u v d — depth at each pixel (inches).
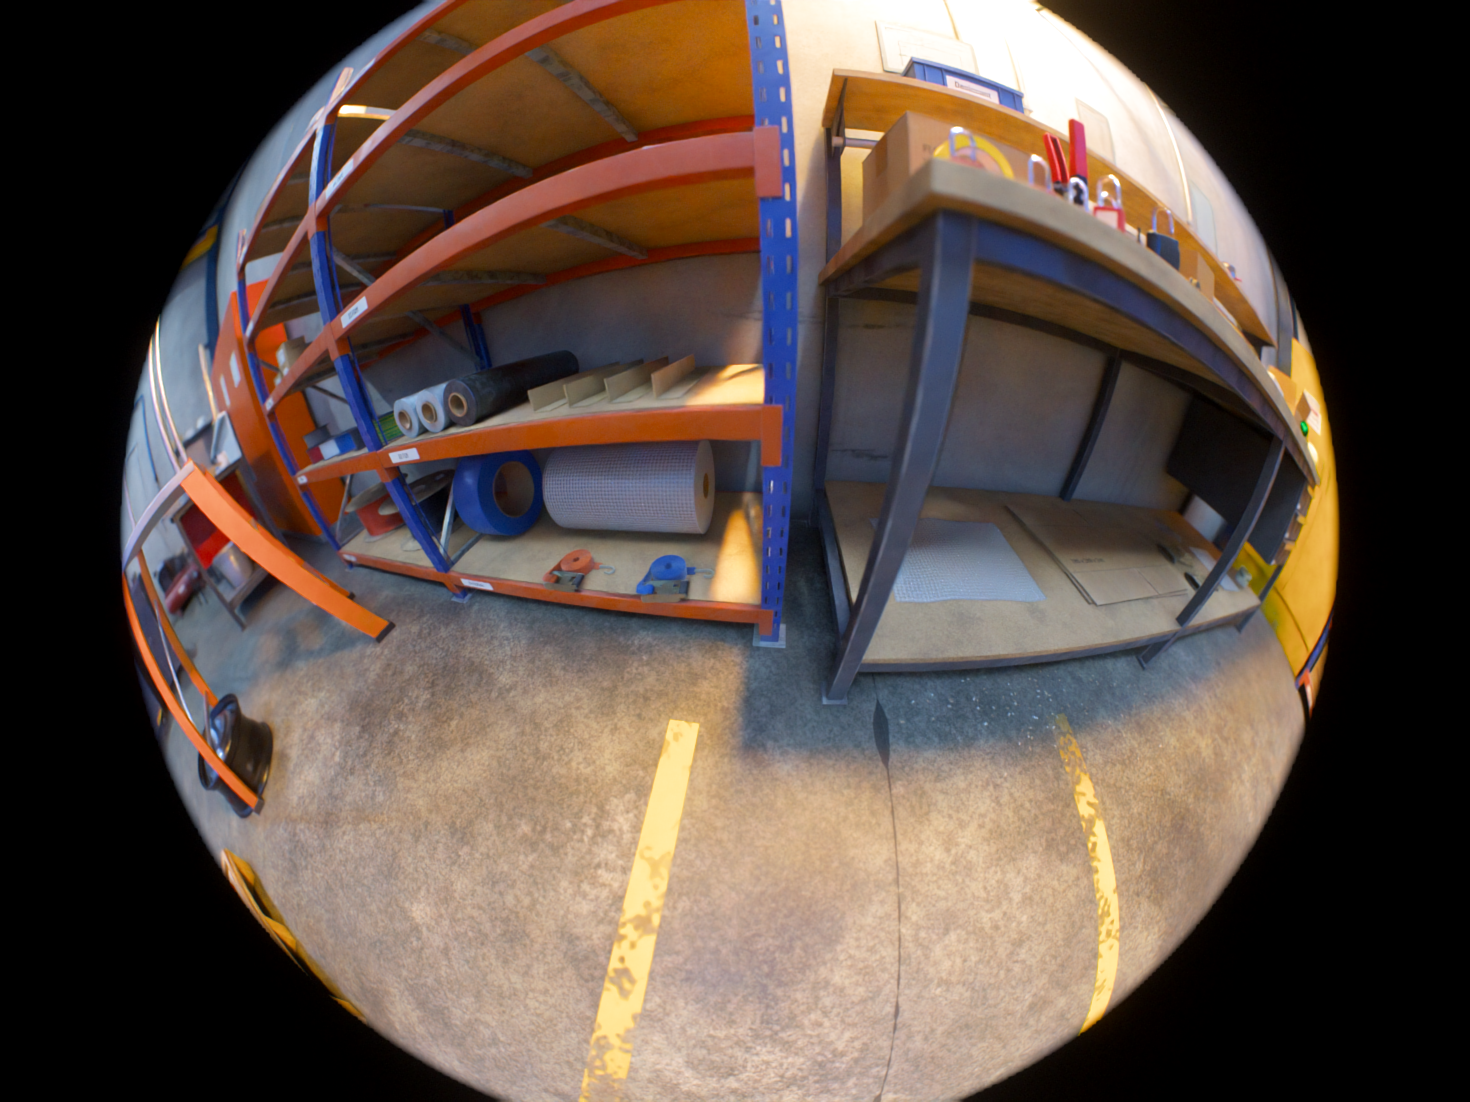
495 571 35.81
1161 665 19.77
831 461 44.51
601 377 26.82
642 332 37.00
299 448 45.15
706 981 9.72
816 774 21.72
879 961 9.65
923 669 22.59
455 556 38.14
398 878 10.60
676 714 26.76
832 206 24.27
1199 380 12.13
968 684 26.04
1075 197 5.93
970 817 16.49
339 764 16.63
